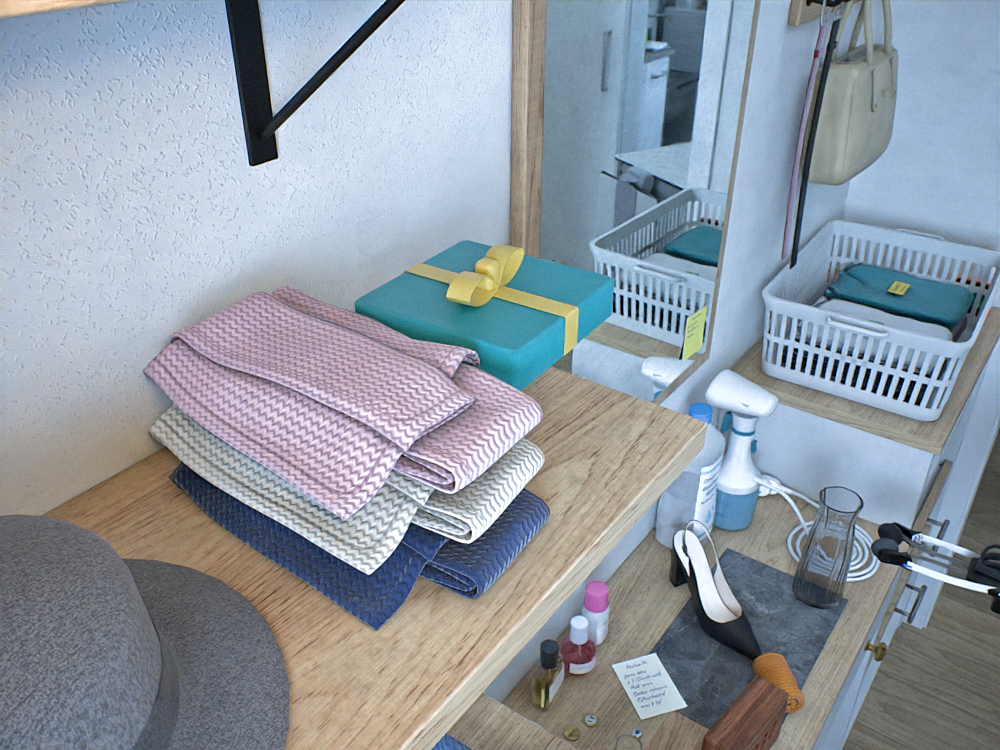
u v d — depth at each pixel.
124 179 0.556
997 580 1.287
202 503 0.581
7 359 0.530
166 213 0.588
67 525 0.422
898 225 2.024
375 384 0.506
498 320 0.599
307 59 0.645
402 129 0.751
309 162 0.677
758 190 1.543
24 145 0.499
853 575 1.529
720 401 1.523
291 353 0.543
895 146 1.957
